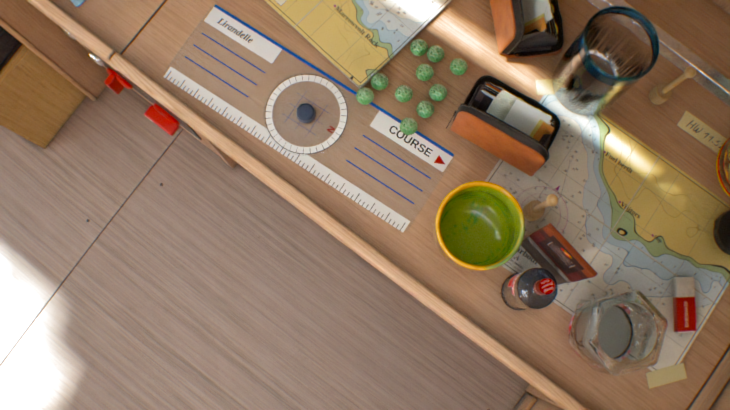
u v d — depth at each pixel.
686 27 0.960
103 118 1.809
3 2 1.279
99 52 0.939
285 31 0.961
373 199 0.929
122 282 1.757
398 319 1.743
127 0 0.968
